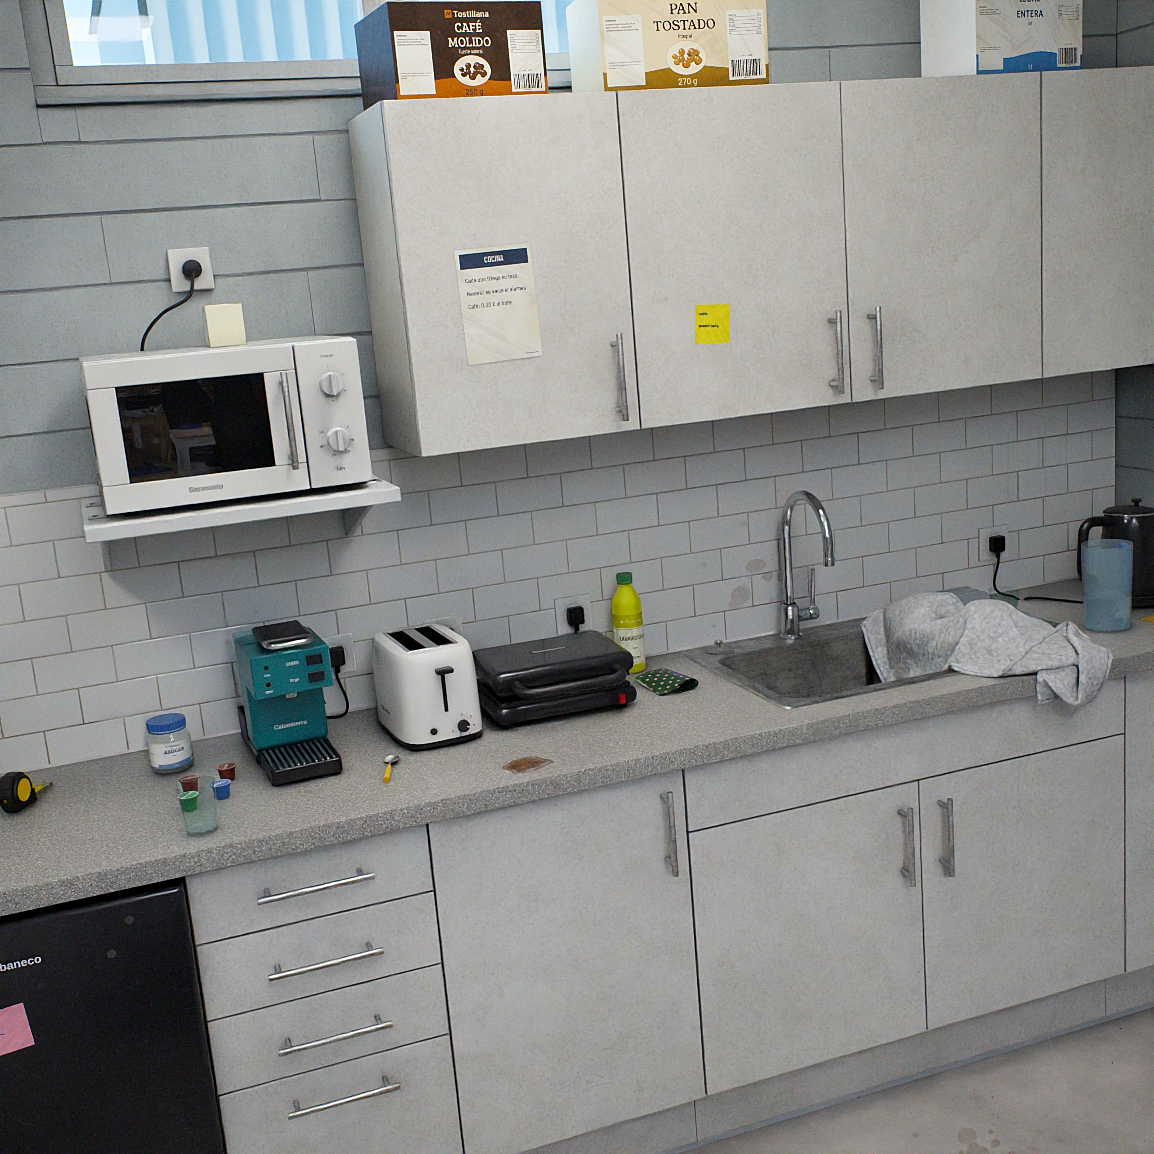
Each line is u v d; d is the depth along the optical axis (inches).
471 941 99.92
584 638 115.58
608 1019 105.06
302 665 100.34
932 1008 115.71
